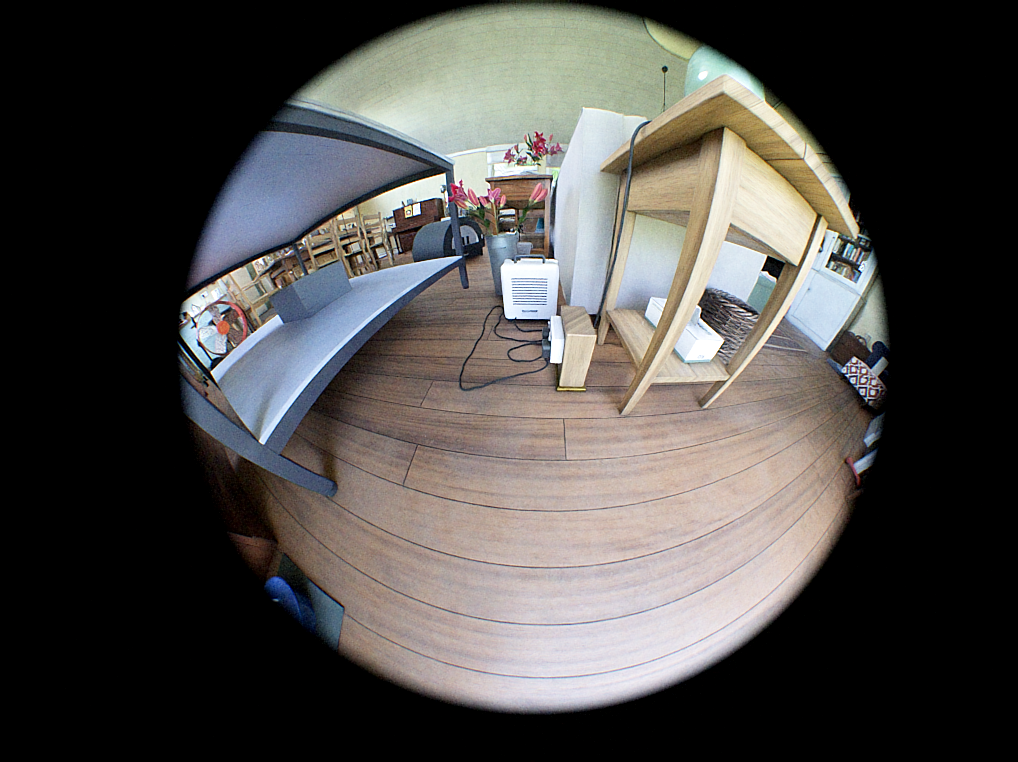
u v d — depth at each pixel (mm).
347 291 671
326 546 136
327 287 544
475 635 95
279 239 484
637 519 249
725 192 105
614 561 196
